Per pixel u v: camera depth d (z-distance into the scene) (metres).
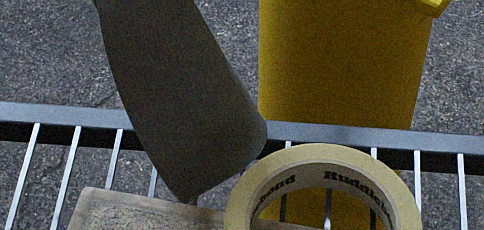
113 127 0.580
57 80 1.728
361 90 0.780
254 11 1.833
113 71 0.500
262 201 0.529
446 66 1.746
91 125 0.581
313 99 0.796
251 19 1.820
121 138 0.576
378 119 0.817
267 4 0.764
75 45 1.781
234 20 1.818
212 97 0.524
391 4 0.708
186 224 0.531
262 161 0.528
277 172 0.523
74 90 1.714
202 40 0.492
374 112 0.807
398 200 0.512
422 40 0.775
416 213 0.507
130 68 0.497
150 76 0.499
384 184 0.518
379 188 0.517
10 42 1.786
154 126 0.525
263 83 0.848
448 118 1.672
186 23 0.477
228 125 0.549
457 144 0.571
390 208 0.513
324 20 0.722
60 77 1.733
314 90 0.787
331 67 0.760
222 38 1.790
